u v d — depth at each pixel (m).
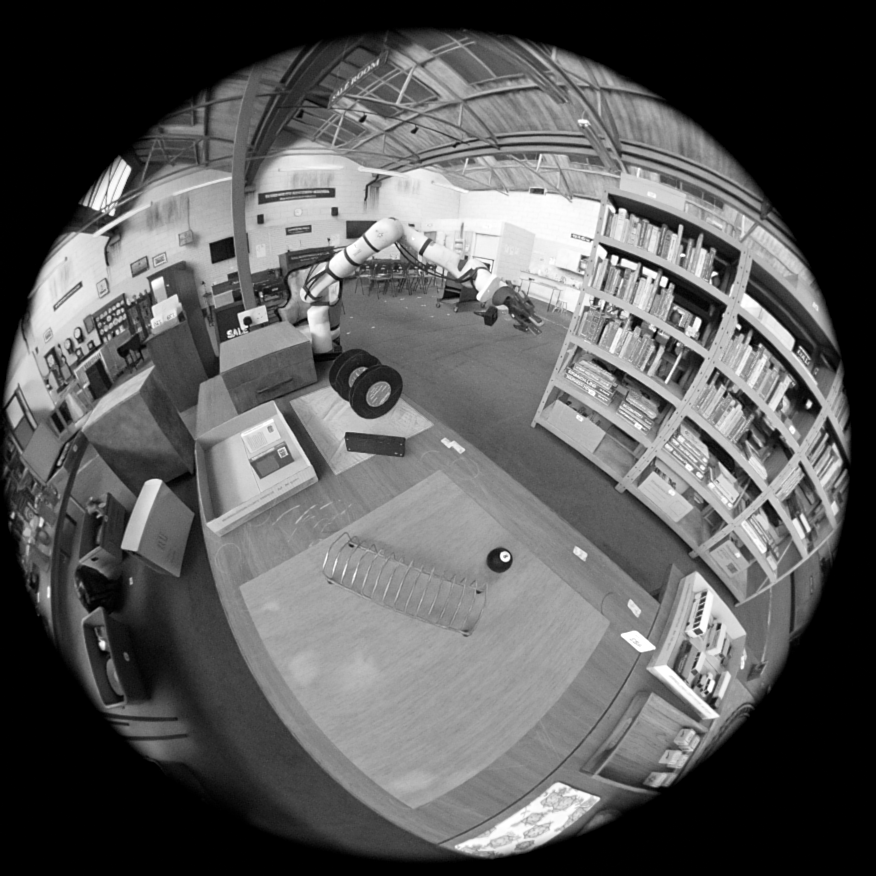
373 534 0.502
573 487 1.527
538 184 4.755
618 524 1.309
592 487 1.533
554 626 0.366
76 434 0.484
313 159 3.605
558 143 1.700
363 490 0.582
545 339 3.802
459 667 0.318
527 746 0.184
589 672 0.282
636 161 1.053
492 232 5.929
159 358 1.366
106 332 2.504
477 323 3.954
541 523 0.543
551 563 0.469
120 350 2.231
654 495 1.278
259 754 0.285
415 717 0.245
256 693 0.542
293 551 0.451
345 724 0.219
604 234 0.857
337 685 0.274
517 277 7.466
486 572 0.455
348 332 3.258
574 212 4.896
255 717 0.444
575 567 0.459
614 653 0.299
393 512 0.545
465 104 1.387
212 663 0.568
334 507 0.540
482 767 0.159
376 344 2.947
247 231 4.268
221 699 0.444
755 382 0.492
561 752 0.156
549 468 1.642
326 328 0.951
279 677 0.261
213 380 0.929
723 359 0.643
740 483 0.821
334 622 0.361
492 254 6.491
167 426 1.053
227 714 0.395
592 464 1.699
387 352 2.780
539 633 0.359
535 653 0.330
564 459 1.717
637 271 0.850
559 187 4.374
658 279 0.775
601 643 0.323
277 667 0.274
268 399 0.797
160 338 1.280
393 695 0.274
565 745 0.167
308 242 5.792
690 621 0.280
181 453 1.175
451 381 2.377
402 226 0.590
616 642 0.317
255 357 0.680
